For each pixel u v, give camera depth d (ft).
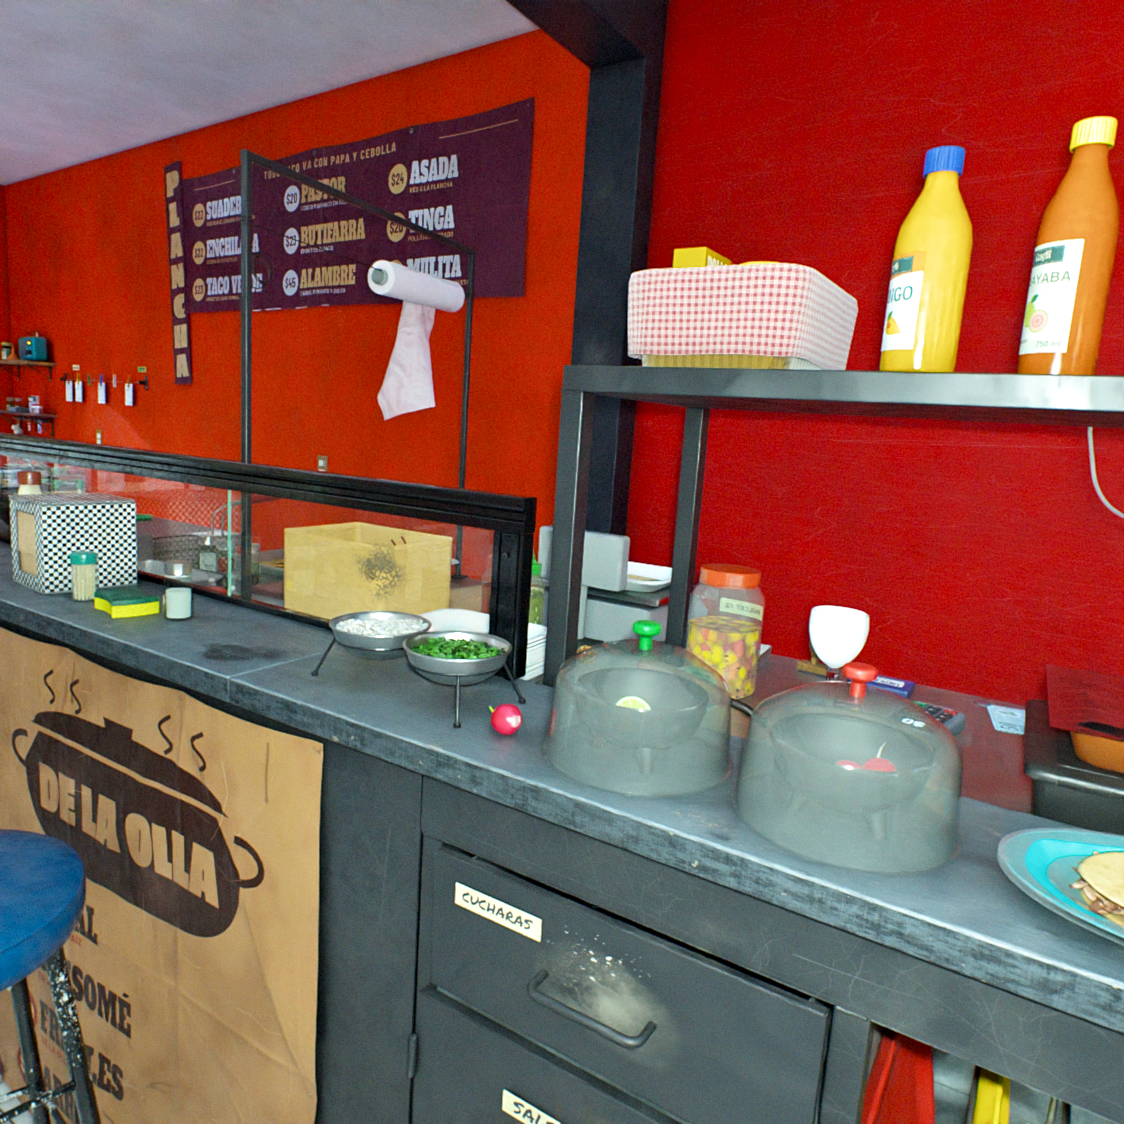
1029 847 2.218
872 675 2.340
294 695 3.180
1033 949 1.854
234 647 3.749
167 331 14.417
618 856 2.527
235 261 12.981
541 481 9.758
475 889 2.813
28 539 4.581
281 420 12.689
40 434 17.915
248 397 4.507
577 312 8.723
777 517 8.048
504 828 2.763
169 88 11.647
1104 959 1.834
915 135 6.992
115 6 9.305
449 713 3.095
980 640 7.062
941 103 6.852
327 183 11.499
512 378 9.874
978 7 6.628
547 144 9.252
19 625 4.475
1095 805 2.551
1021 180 6.563
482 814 2.809
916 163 7.008
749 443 8.149
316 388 12.107
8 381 18.426
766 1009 2.272
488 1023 2.871
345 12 9.091
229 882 3.607
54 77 11.521
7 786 4.699
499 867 3.139
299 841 3.317
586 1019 2.466
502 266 9.764
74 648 4.181
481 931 2.818
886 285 7.245
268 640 3.904
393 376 6.009
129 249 14.925
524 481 9.913
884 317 7.280
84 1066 3.482
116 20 9.650
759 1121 2.320
